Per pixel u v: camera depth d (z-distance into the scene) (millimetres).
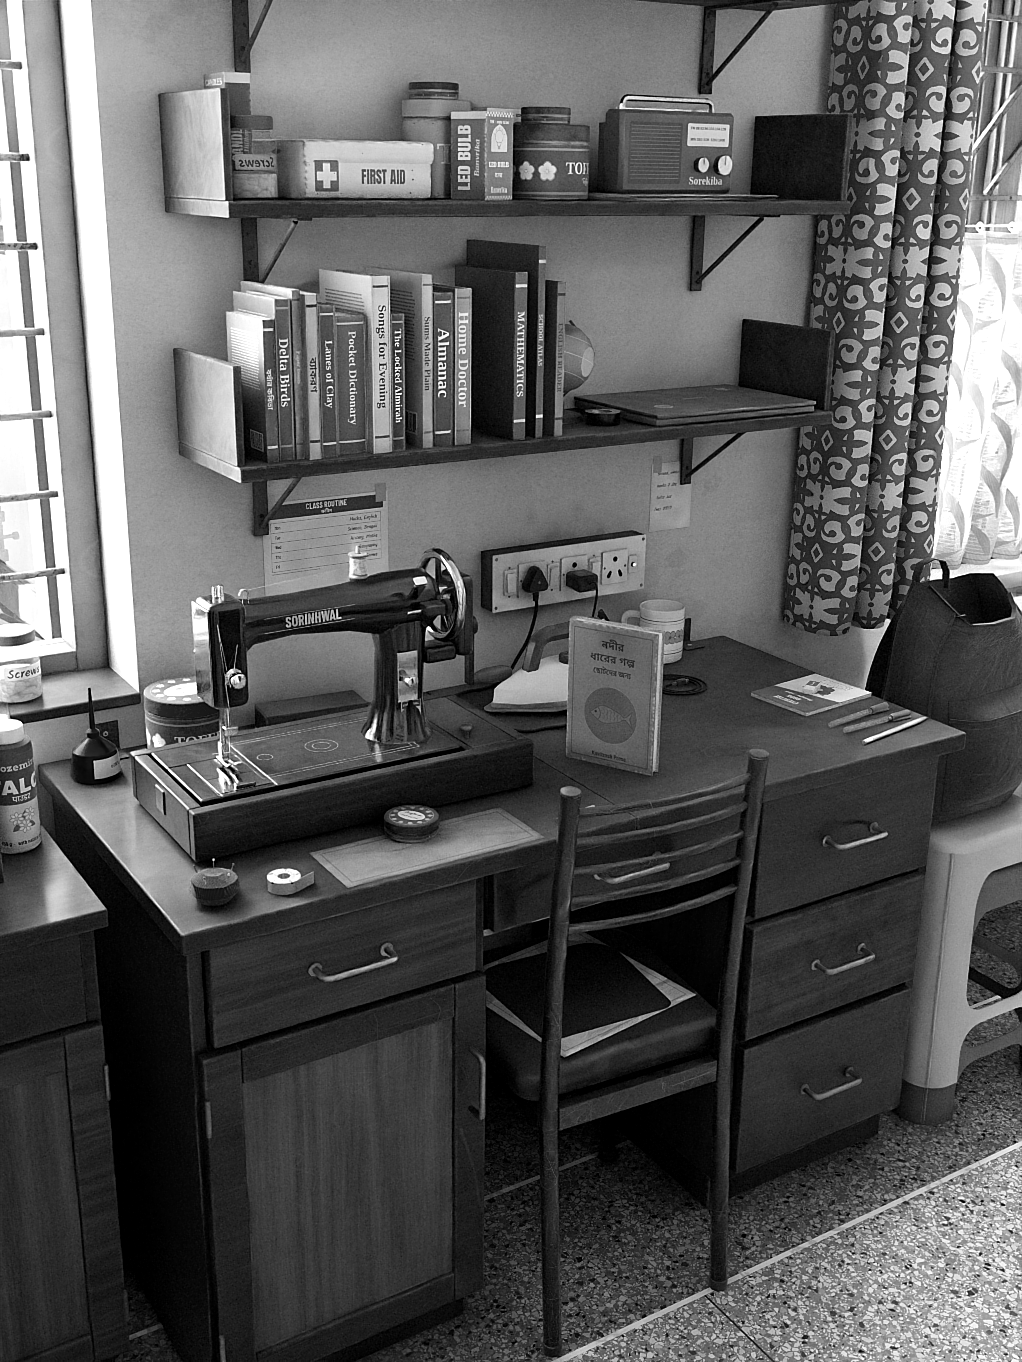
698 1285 2225
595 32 2292
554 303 2137
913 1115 2610
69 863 1873
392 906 1827
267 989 1763
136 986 1918
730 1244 2311
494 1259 2272
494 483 2425
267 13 2021
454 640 2050
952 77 2505
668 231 2467
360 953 1821
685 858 2072
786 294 2638
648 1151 2510
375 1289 1999
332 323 1964
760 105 2494
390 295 2098
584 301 2419
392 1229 1985
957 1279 2244
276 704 2258
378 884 1787
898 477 2681
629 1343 2114
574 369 2271
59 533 2243
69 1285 1900
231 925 1692
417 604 1979
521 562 2449
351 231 2173
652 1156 2502
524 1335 2125
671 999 2175
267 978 1759
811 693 2429
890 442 2652
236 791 1856
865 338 2550
